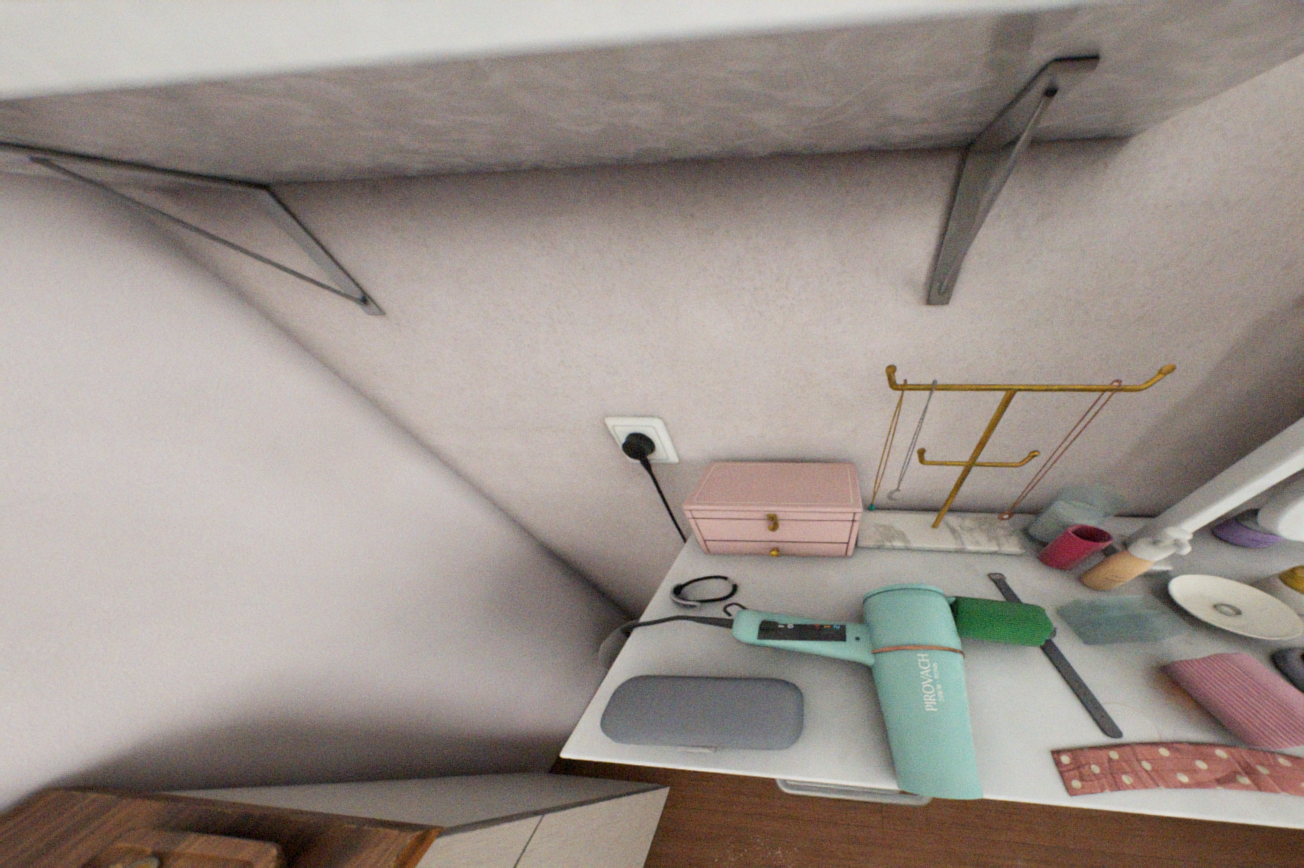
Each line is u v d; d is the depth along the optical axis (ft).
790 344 1.107
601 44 0.394
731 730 0.753
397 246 0.961
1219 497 1.036
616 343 1.148
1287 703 0.761
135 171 0.712
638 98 0.506
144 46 0.418
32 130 0.556
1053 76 0.451
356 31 0.397
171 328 1.002
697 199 0.831
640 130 0.612
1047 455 1.406
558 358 1.210
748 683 0.840
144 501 0.984
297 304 1.120
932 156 0.744
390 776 1.628
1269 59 0.450
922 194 0.794
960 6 0.356
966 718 0.742
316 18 0.392
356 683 1.478
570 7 0.373
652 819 2.106
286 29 0.400
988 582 1.295
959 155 0.740
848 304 0.997
